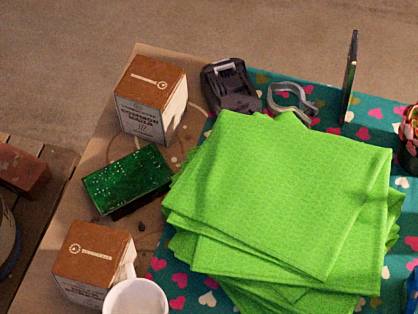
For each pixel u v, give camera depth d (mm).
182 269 1077
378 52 2198
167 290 1061
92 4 2342
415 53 2191
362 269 962
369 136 1181
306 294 969
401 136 1081
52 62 2228
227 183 1044
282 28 2261
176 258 1086
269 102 1199
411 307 988
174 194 1054
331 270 966
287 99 1224
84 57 2233
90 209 1135
